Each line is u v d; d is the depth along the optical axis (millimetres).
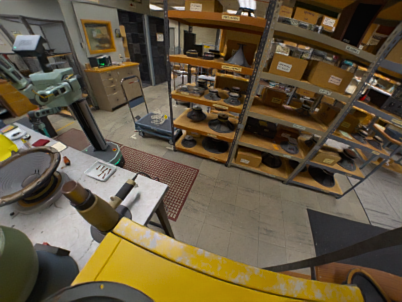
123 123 2513
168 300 178
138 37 3642
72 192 261
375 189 1897
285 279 213
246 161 1783
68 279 263
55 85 754
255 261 1090
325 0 838
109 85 2507
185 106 3415
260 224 1353
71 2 1574
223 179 1762
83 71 2258
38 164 459
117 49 2779
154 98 3631
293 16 1714
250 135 1700
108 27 2388
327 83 994
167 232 917
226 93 1656
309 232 1314
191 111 1966
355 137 1198
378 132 1987
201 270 219
